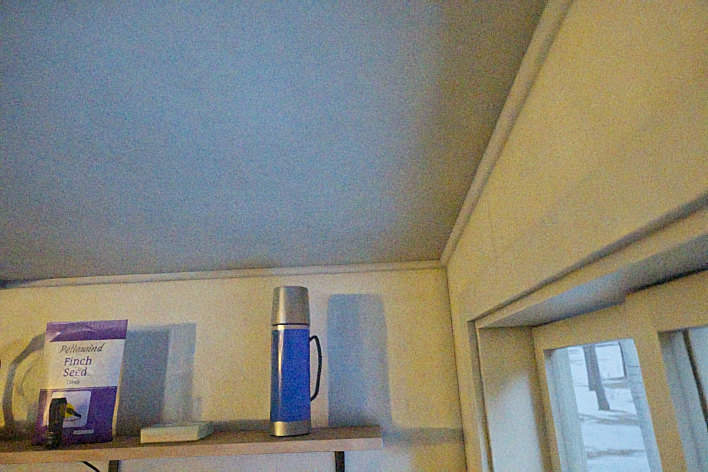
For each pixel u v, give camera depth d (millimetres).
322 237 1024
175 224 929
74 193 793
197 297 1211
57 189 778
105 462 1099
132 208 855
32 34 475
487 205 780
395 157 724
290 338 1012
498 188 712
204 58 515
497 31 494
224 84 555
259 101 586
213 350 1169
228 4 450
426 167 756
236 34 485
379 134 664
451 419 1101
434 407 1110
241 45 499
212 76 541
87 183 763
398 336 1163
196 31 479
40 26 466
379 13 467
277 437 956
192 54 508
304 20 471
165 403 1134
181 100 579
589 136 423
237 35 486
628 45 355
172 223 924
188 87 557
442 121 641
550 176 514
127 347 1179
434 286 1198
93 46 492
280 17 467
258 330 1180
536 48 505
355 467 1077
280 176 765
